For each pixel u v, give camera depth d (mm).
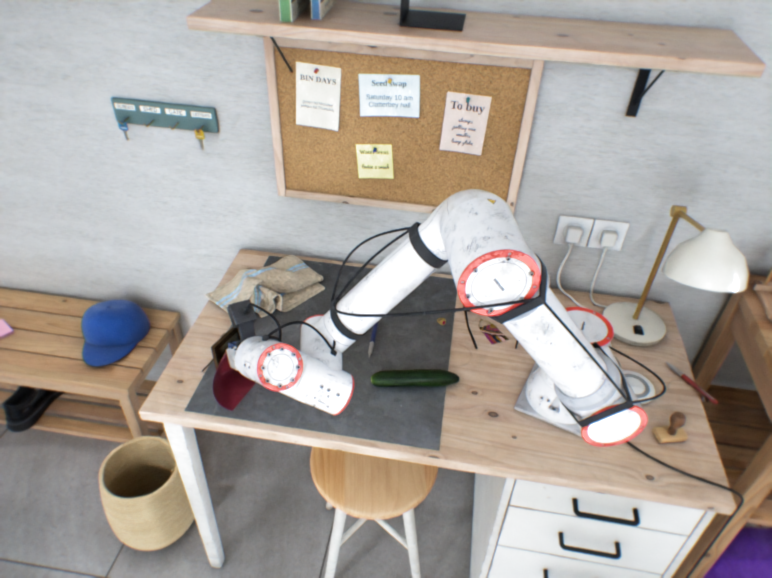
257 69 1402
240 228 1701
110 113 1539
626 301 1596
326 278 1627
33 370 1721
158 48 1410
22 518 1850
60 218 1788
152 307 1964
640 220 1482
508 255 801
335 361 1080
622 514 1240
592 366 997
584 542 1327
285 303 1534
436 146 1436
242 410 1266
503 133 1388
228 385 1317
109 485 1736
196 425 1255
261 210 1650
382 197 1548
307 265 1670
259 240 1717
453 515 1901
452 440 1226
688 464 1202
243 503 1909
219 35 1367
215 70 1420
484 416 1278
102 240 1816
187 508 1748
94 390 1728
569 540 1332
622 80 1285
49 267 1925
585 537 1314
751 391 1725
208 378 1333
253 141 1521
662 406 1317
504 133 1388
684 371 1402
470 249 822
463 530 1863
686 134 1334
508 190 1477
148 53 1422
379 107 1394
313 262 1682
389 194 1539
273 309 1502
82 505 1888
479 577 1501
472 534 1829
